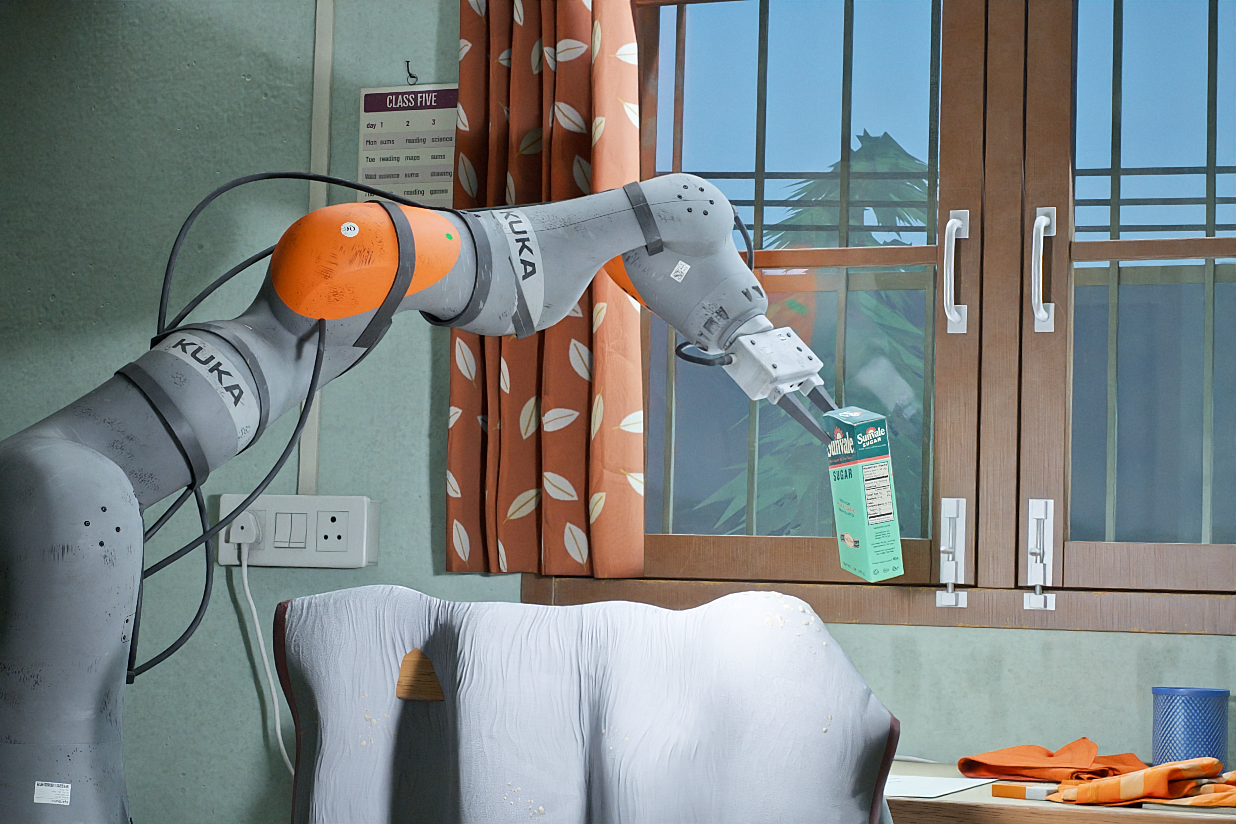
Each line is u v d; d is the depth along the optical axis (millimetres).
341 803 2244
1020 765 2661
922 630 2968
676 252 2801
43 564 2376
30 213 3499
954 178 2986
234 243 3369
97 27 3479
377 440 3264
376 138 3291
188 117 3412
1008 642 2928
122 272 3434
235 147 3380
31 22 3522
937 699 2955
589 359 3095
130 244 3432
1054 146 2942
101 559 2396
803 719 2105
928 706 2959
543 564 3064
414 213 2690
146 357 2567
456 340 3094
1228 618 2826
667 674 2179
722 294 2807
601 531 3018
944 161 2992
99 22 3478
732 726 2136
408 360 3256
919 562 2967
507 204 3082
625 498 3047
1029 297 2940
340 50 3329
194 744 3335
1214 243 2868
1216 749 2778
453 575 3208
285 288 2653
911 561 2971
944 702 2952
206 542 2612
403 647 2278
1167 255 2887
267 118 3364
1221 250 2864
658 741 2143
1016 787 2418
